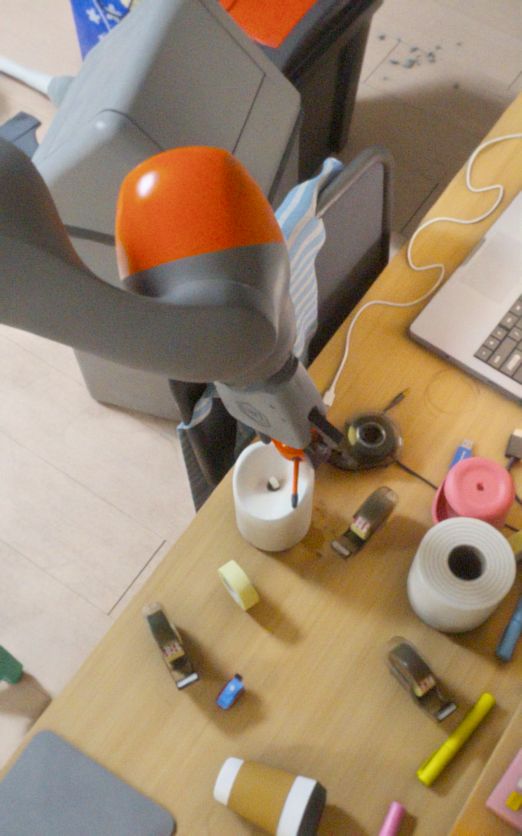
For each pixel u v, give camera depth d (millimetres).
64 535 1899
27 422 2014
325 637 1070
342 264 1283
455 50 2501
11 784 998
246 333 690
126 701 1040
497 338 1224
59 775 1002
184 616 1082
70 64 2488
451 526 1024
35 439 1996
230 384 828
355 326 1256
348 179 1160
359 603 1087
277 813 932
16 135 2370
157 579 1102
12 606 1835
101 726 1028
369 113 2403
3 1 2598
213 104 1396
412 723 1027
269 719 1030
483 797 895
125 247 705
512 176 1369
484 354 1213
